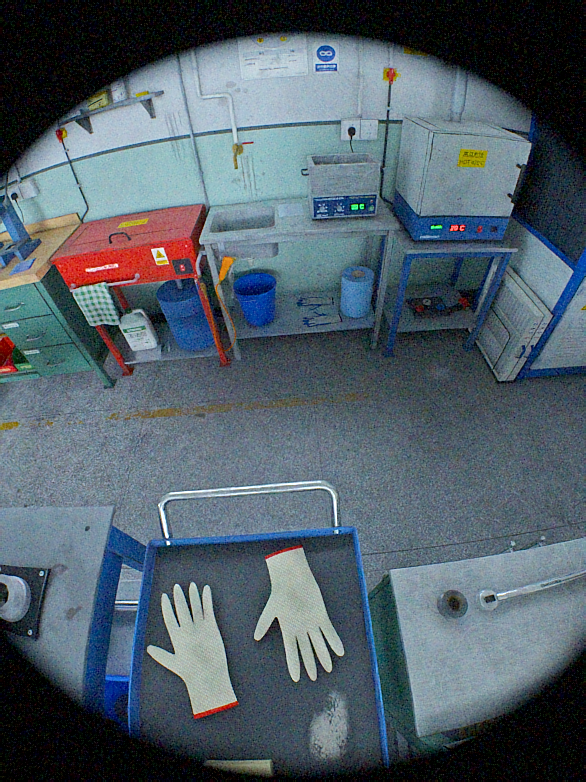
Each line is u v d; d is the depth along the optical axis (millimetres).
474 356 2061
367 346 2158
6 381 1942
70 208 1668
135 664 529
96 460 1714
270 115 1432
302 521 1467
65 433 1838
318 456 1669
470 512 1447
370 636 548
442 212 1448
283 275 2147
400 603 587
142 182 1620
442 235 1540
